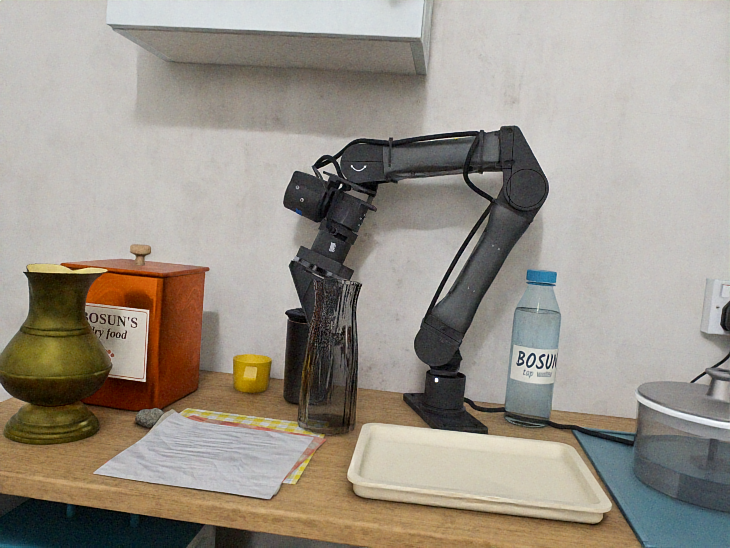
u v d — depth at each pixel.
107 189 1.168
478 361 1.105
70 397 0.757
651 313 1.063
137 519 0.844
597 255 1.068
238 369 1.038
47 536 0.800
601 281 1.070
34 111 1.175
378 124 1.098
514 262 1.086
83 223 1.179
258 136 1.126
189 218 1.152
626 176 1.053
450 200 1.092
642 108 1.043
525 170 0.906
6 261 1.204
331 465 0.760
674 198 1.046
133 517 0.841
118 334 0.890
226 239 1.146
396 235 1.108
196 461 0.728
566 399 1.091
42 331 0.750
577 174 1.063
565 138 1.061
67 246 1.186
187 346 0.974
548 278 0.963
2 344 1.217
